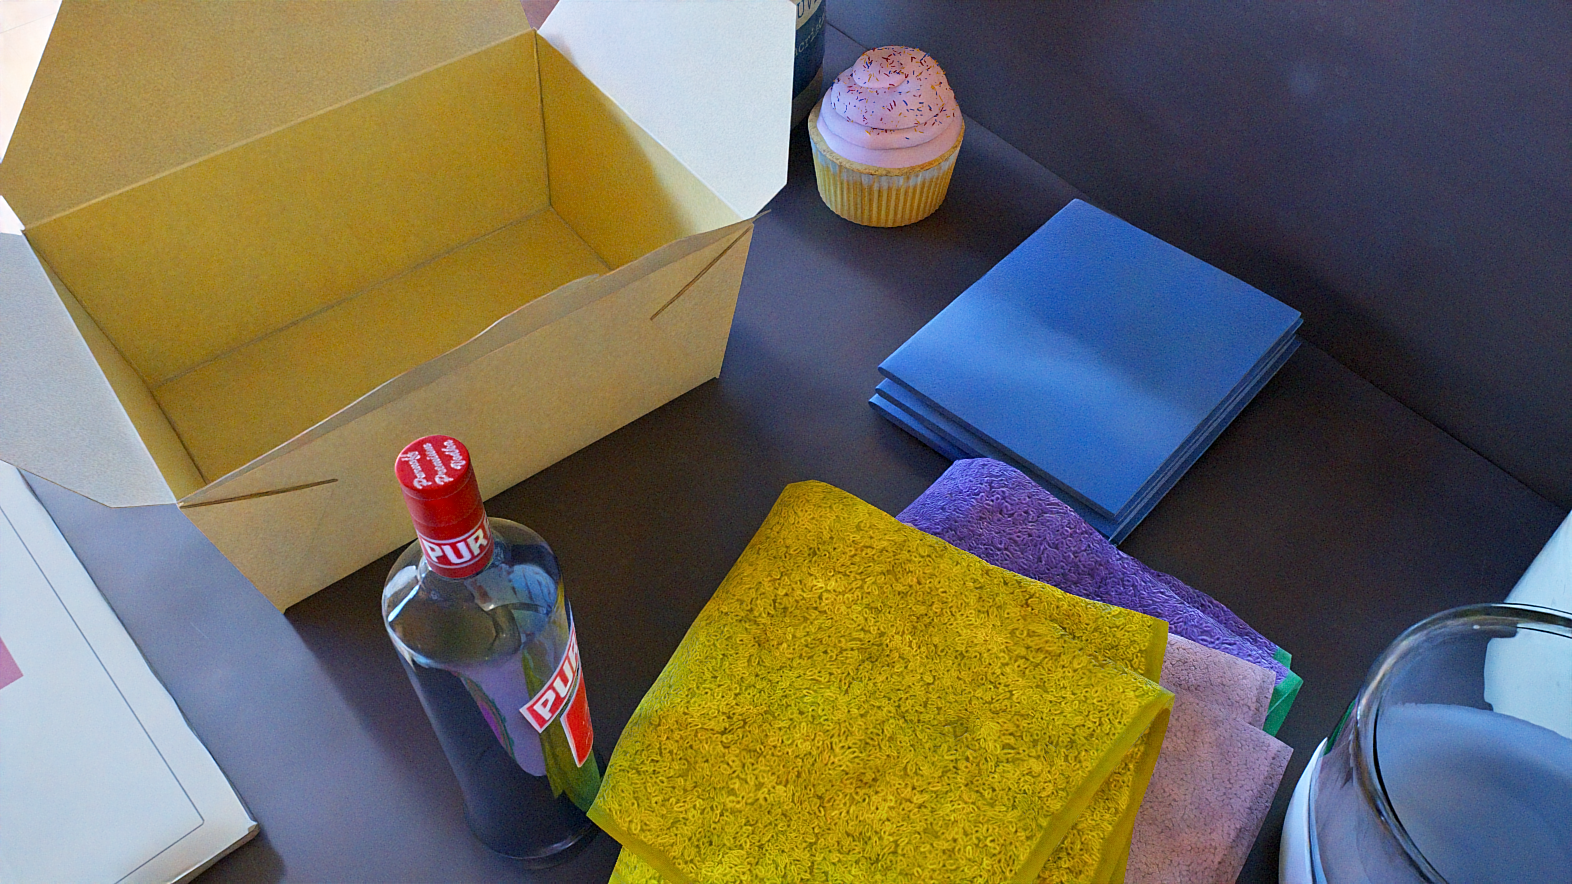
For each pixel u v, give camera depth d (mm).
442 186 513
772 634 371
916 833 337
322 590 428
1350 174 449
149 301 467
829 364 492
